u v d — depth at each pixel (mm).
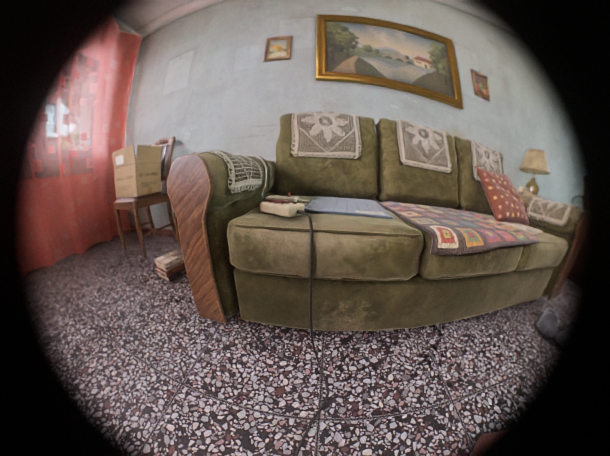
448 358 402
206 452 168
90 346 289
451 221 492
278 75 1053
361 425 262
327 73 1000
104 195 1095
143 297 653
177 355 423
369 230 422
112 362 285
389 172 827
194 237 454
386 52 883
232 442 207
